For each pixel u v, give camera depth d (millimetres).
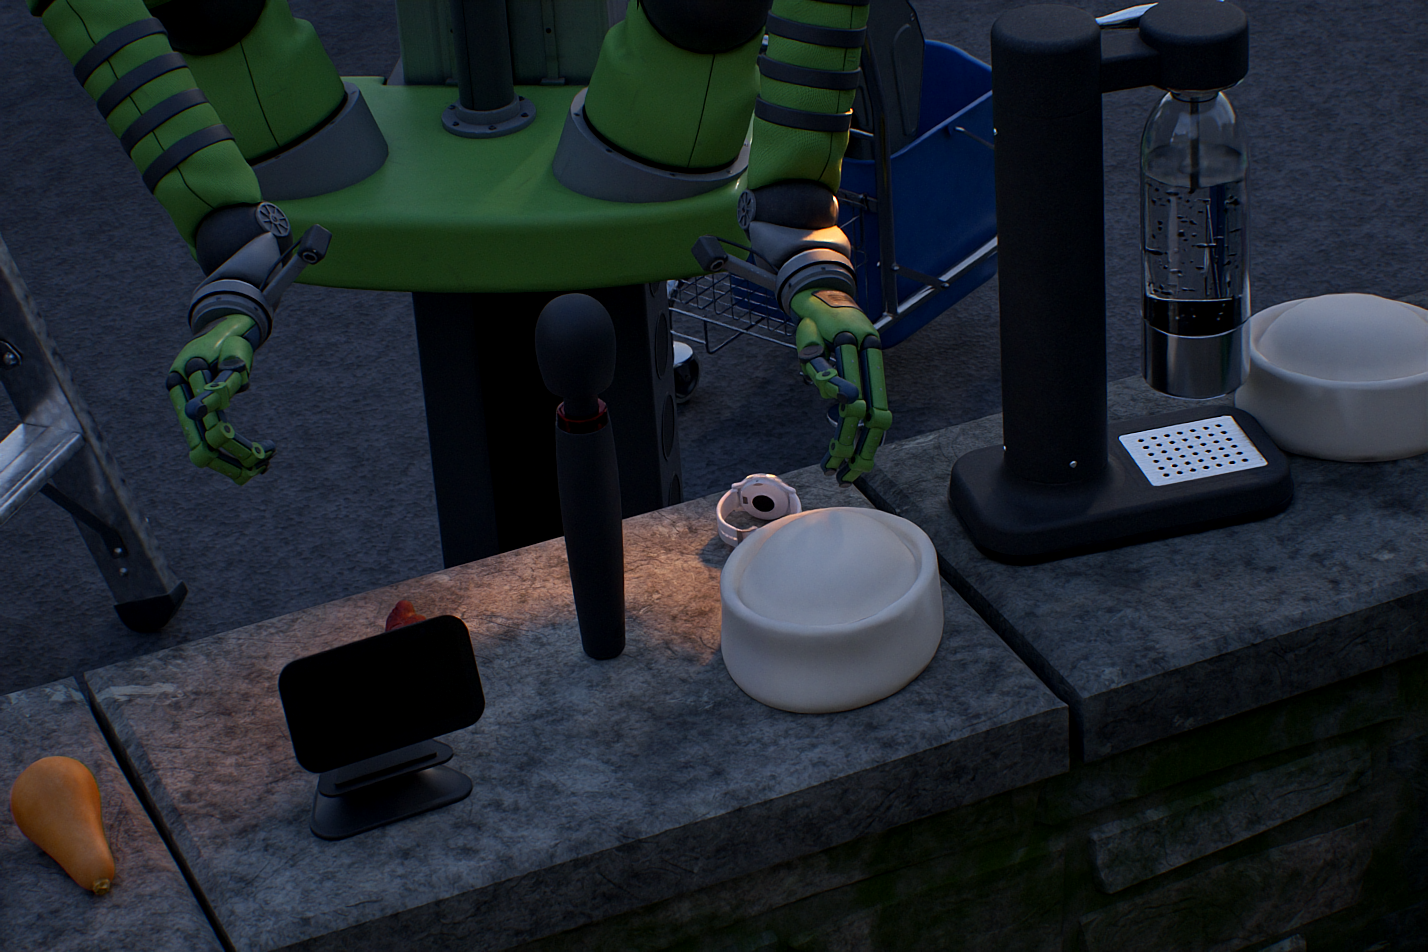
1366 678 2977
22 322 4573
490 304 3730
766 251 2979
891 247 4900
